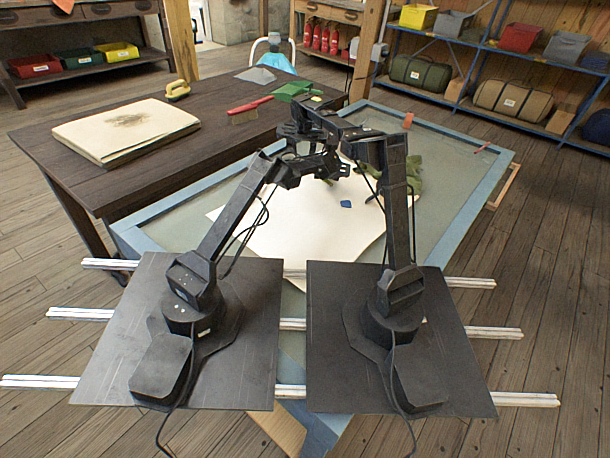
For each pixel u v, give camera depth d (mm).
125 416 1323
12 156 2617
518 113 3590
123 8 3483
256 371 637
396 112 1710
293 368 673
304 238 958
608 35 3142
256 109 1609
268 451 1271
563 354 1673
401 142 558
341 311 742
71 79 3880
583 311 1886
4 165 2520
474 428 1385
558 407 1475
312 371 645
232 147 1327
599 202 2746
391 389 588
